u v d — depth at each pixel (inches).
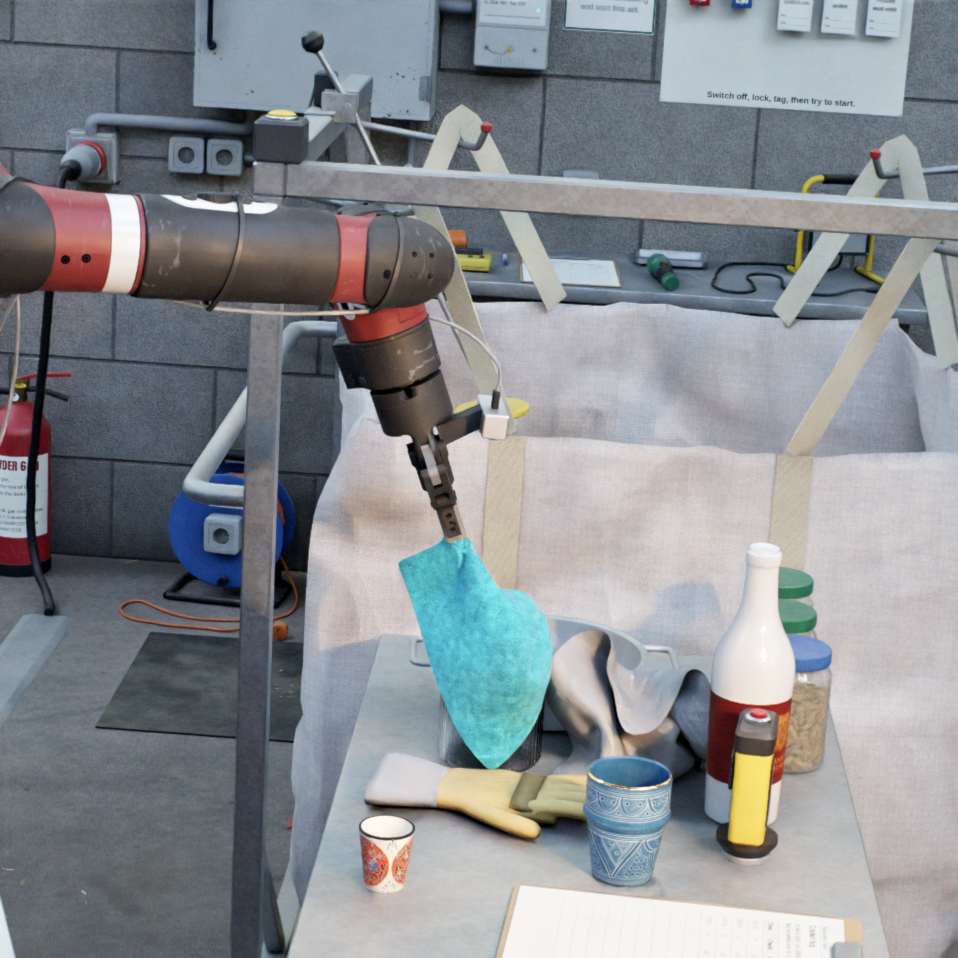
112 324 221.68
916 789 119.74
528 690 92.62
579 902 83.98
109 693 193.51
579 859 87.87
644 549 117.50
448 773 92.61
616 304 150.31
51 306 205.32
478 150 143.19
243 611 115.85
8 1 214.03
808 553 117.66
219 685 196.17
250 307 111.73
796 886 86.68
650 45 211.97
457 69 213.49
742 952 80.94
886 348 150.30
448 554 94.22
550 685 94.62
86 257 79.63
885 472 117.43
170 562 227.79
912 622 118.31
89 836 166.61
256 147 109.52
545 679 93.27
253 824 118.91
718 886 86.30
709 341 150.20
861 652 118.73
